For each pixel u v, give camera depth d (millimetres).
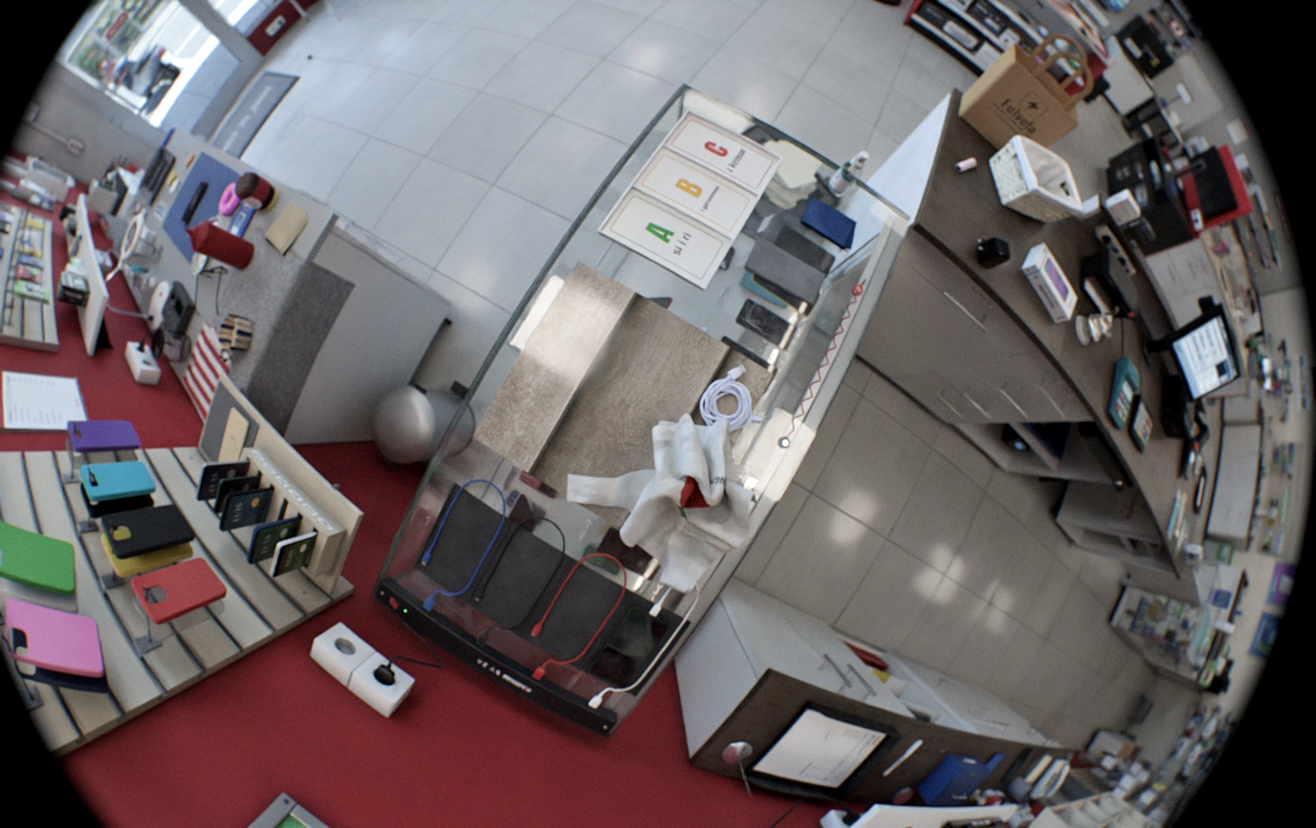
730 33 1741
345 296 990
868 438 1664
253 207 744
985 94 618
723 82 1726
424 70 1742
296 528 570
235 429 630
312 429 1121
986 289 744
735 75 1728
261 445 640
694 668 1091
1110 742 1235
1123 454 711
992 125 686
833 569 1646
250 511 529
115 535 257
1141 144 1158
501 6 1759
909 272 932
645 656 694
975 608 1630
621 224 728
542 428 719
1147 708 1297
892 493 1655
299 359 926
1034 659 1607
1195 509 695
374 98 1738
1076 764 1132
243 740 258
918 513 1651
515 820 421
